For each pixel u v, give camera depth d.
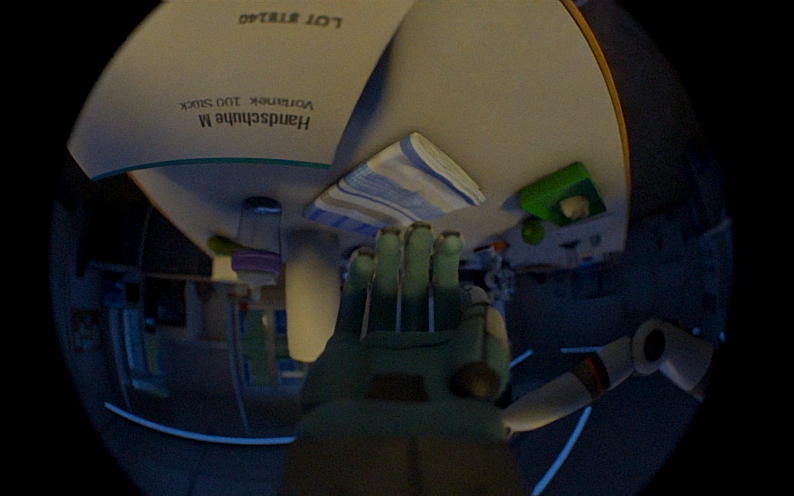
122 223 0.960
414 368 0.077
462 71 0.109
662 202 1.470
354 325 0.111
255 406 1.981
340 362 0.069
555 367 3.933
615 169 0.182
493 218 0.410
